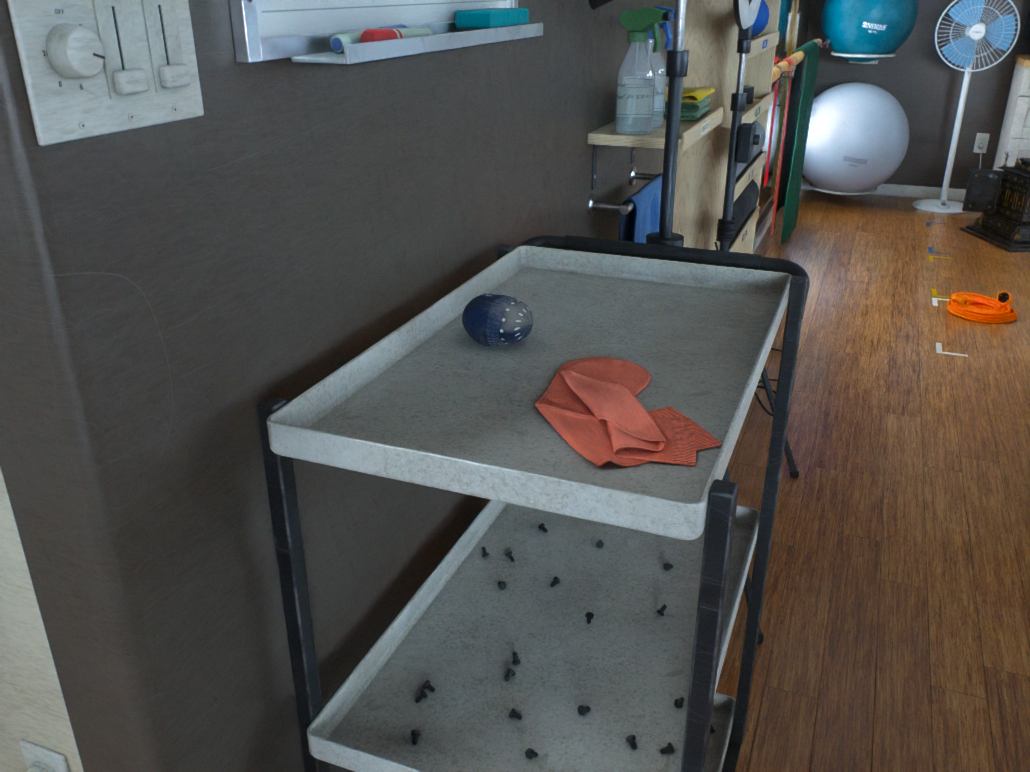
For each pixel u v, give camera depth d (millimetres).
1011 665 1788
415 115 1069
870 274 4174
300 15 820
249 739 940
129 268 687
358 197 978
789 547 2161
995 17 5147
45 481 708
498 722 995
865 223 5054
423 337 1053
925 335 3455
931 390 2991
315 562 1011
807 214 5249
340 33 875
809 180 5423
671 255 1293
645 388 925
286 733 1008
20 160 593
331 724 988
